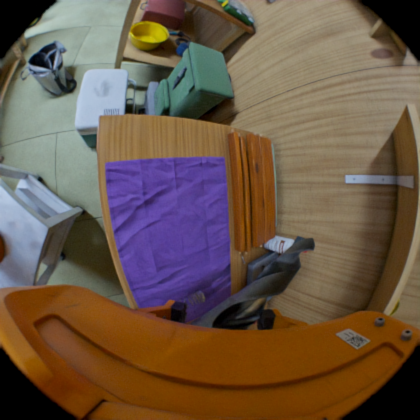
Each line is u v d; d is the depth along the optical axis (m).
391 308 0.103
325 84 0.313
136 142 0.285
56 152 0.609
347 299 0.335
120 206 0.277
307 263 0.494
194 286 0.388
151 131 0.301
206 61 0.474
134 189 0.292
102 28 0.508
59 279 0.626
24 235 0.212
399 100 0.122
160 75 0.939
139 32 0.517
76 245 0.724
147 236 0.312
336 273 0.389
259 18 0.365
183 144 0.348
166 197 0.333
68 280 0.668
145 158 0.300
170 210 0.341
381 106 0.185
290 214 0.548
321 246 0.444
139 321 0.053
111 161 0.260
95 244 0.804
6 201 0.168
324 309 0.412
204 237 0.397
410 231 0.108
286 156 0.524
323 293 0.426
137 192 0.296
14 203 0.189
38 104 0.439
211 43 0.695
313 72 0.328
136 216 0.297
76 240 0.726
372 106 0.211
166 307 0.090
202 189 0.385
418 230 0.084
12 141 0.362
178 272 0.359
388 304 0.113
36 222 0.241
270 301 0.663
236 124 0.705
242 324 0.094
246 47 0.508
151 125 0.299
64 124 0.609
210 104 0.617
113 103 0.536
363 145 0.278
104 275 0.831
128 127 0.271
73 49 0.448
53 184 0.620
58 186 0.643
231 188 0.442
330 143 0.371
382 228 0.253
